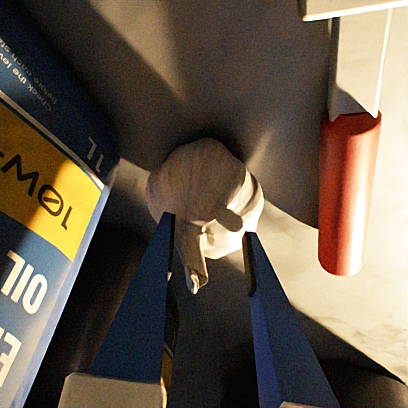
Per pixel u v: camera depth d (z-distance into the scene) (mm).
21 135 146
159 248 159
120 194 237
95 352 201
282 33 166
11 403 122
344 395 319
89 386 109
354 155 174
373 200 222
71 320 211
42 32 176
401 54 168
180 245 174
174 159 184
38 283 136
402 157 201
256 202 187
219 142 189
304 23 163
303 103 186
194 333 341
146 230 257
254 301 162
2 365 119
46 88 164
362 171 180
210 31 168
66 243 152
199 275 165
